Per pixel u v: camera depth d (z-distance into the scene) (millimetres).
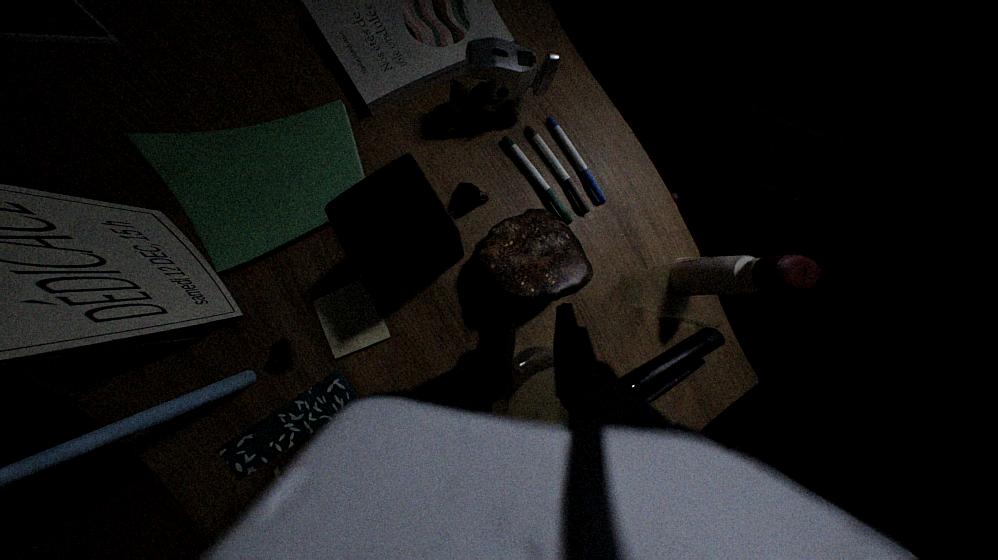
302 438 214
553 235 212
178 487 208
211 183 202
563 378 78
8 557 513
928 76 1251
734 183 1134
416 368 235
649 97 1105
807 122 1206
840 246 1226
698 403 274
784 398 1183
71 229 174
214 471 210
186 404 167
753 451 1157
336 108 216
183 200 200
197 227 201
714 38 1148
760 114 1079
